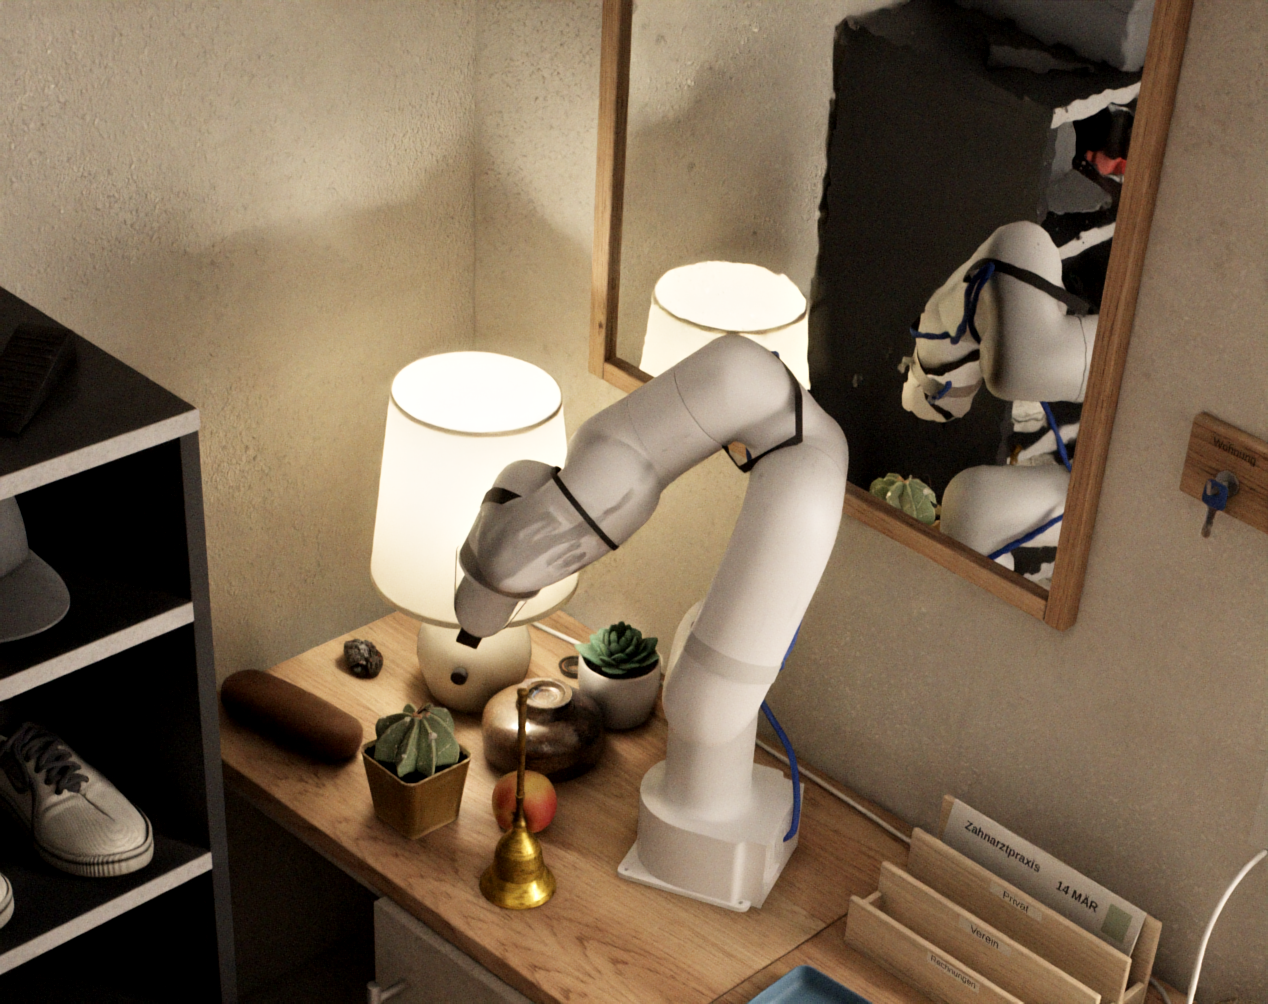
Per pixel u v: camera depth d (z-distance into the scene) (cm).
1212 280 190.4
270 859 255.9
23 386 183.1
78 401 185.5
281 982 265.4
